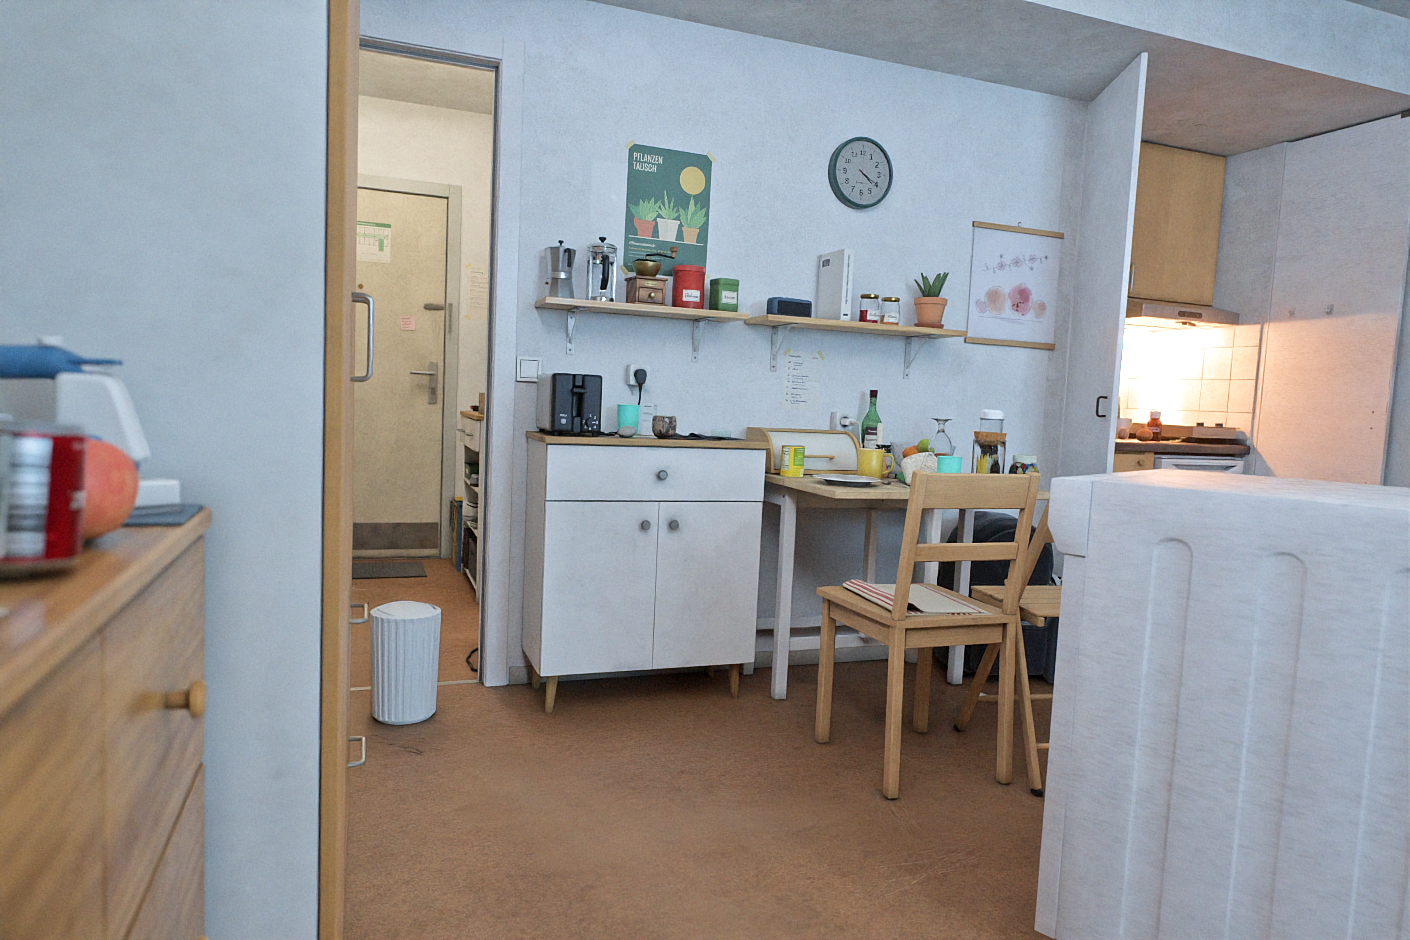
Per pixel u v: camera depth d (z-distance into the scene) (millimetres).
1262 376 4060
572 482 2650
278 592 949
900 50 3157
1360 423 3656
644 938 1625
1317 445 3820
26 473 537
